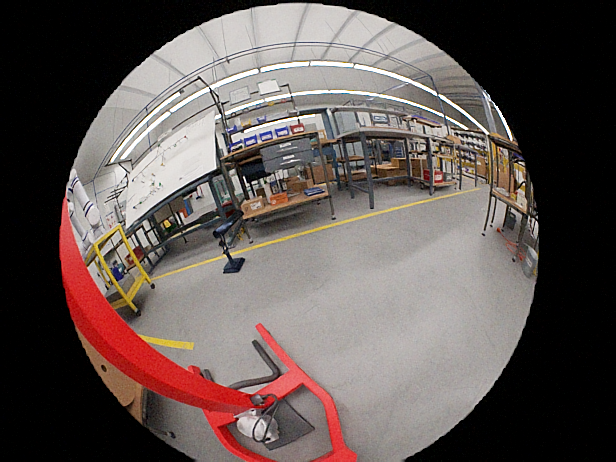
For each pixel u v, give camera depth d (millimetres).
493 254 439
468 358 180
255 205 1393
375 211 1452
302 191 1666
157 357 120
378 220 1281
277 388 340
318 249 1130
